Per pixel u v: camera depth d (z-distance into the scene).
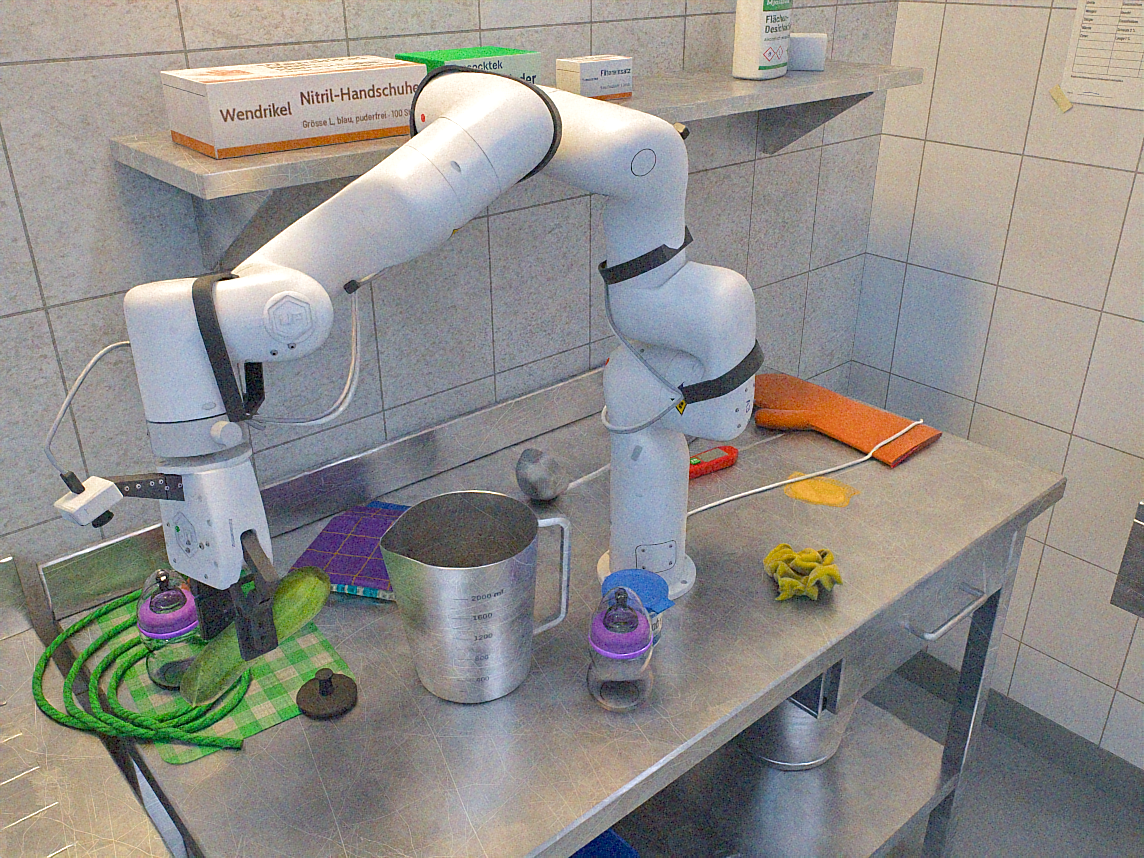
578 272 1.590
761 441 1.575
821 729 1.678
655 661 1.113
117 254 1.110
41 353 1.092
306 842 0.891
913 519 1.383
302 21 1.161
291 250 0.873
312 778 0.959
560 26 1.406
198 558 0.799
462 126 0.832
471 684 1.035
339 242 0.878
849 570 1.272
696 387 1.051
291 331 0.770
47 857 0.876
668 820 1.637
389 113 1.048
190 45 1.088
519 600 1.012
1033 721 2.156
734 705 1.049
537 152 0.867
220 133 0.945
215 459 0.789
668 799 1.677
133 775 1.262
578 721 1.028
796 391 1.699
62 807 0.928
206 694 0.851
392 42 1.245
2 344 1.063
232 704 1.041
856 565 1.282
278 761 0.979
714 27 1.608
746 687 1.074
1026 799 2.058
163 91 1.015
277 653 1.125
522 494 1.448
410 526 1.066
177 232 1.146
